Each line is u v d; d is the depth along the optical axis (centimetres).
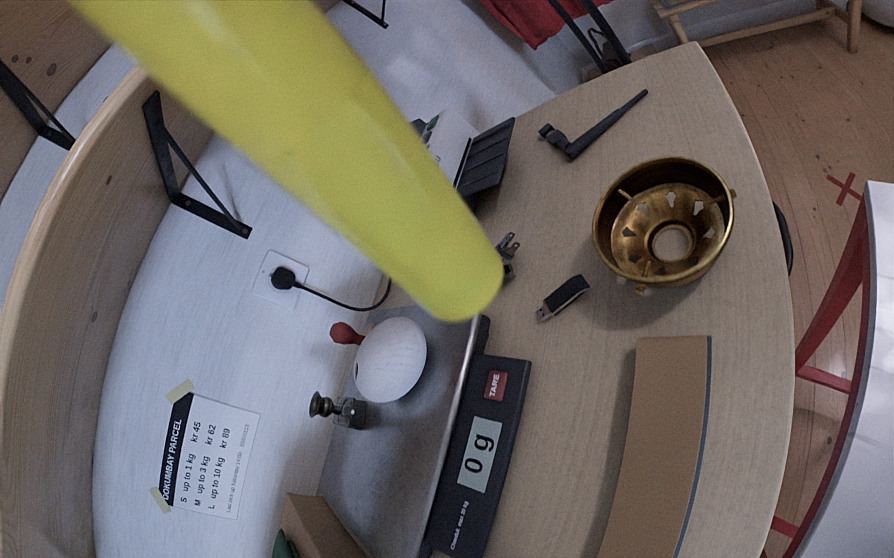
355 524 31.1
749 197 15.5
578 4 68.9
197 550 34.4
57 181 10.5
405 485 27.7
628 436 16.7
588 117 32.3
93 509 23.6
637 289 18.3
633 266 20.7
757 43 65.2
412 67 68.5
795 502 35.1
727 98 17.6
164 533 31.4
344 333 38.2
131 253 29.4
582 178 30.2
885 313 6.2
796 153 55.9
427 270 5.8
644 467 15.1
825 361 41.5
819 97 42.4
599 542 16.2
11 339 8.0
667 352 16.7
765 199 14.3
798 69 48.4
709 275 17.3
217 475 39.5
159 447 34.3
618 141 27.6
